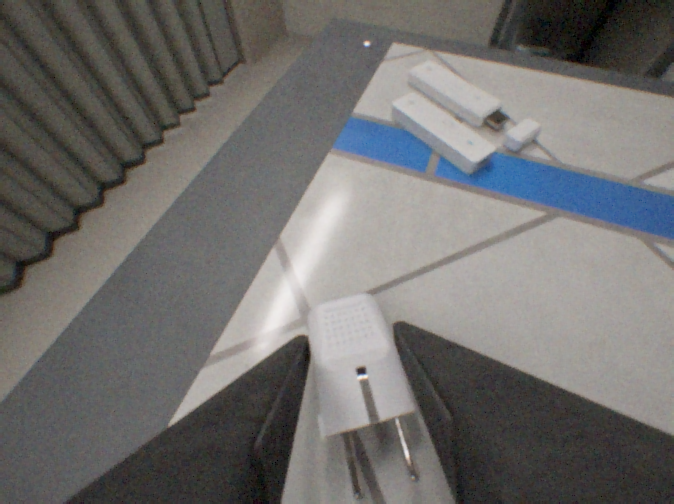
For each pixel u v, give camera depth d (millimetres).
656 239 171
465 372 71
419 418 125
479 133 215
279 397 73
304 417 125
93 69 1246
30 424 124
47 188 1221
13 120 1021
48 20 1043
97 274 1242
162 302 151
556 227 174
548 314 148
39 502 111
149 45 1425
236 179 193
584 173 196
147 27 1372
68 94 1193
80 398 129
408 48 274
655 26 1141
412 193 186
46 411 126
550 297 152
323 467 116
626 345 140
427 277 157
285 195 187
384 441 121
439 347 89
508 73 255
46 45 1060
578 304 151
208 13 1646
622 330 144
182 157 1590
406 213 179
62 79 1149
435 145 203
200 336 143
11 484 114
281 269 159
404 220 176
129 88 1352
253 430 61
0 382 1032
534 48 1425
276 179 194
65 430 123
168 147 1628
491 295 153
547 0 1637
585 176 195
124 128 1404
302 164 201
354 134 214
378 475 115
